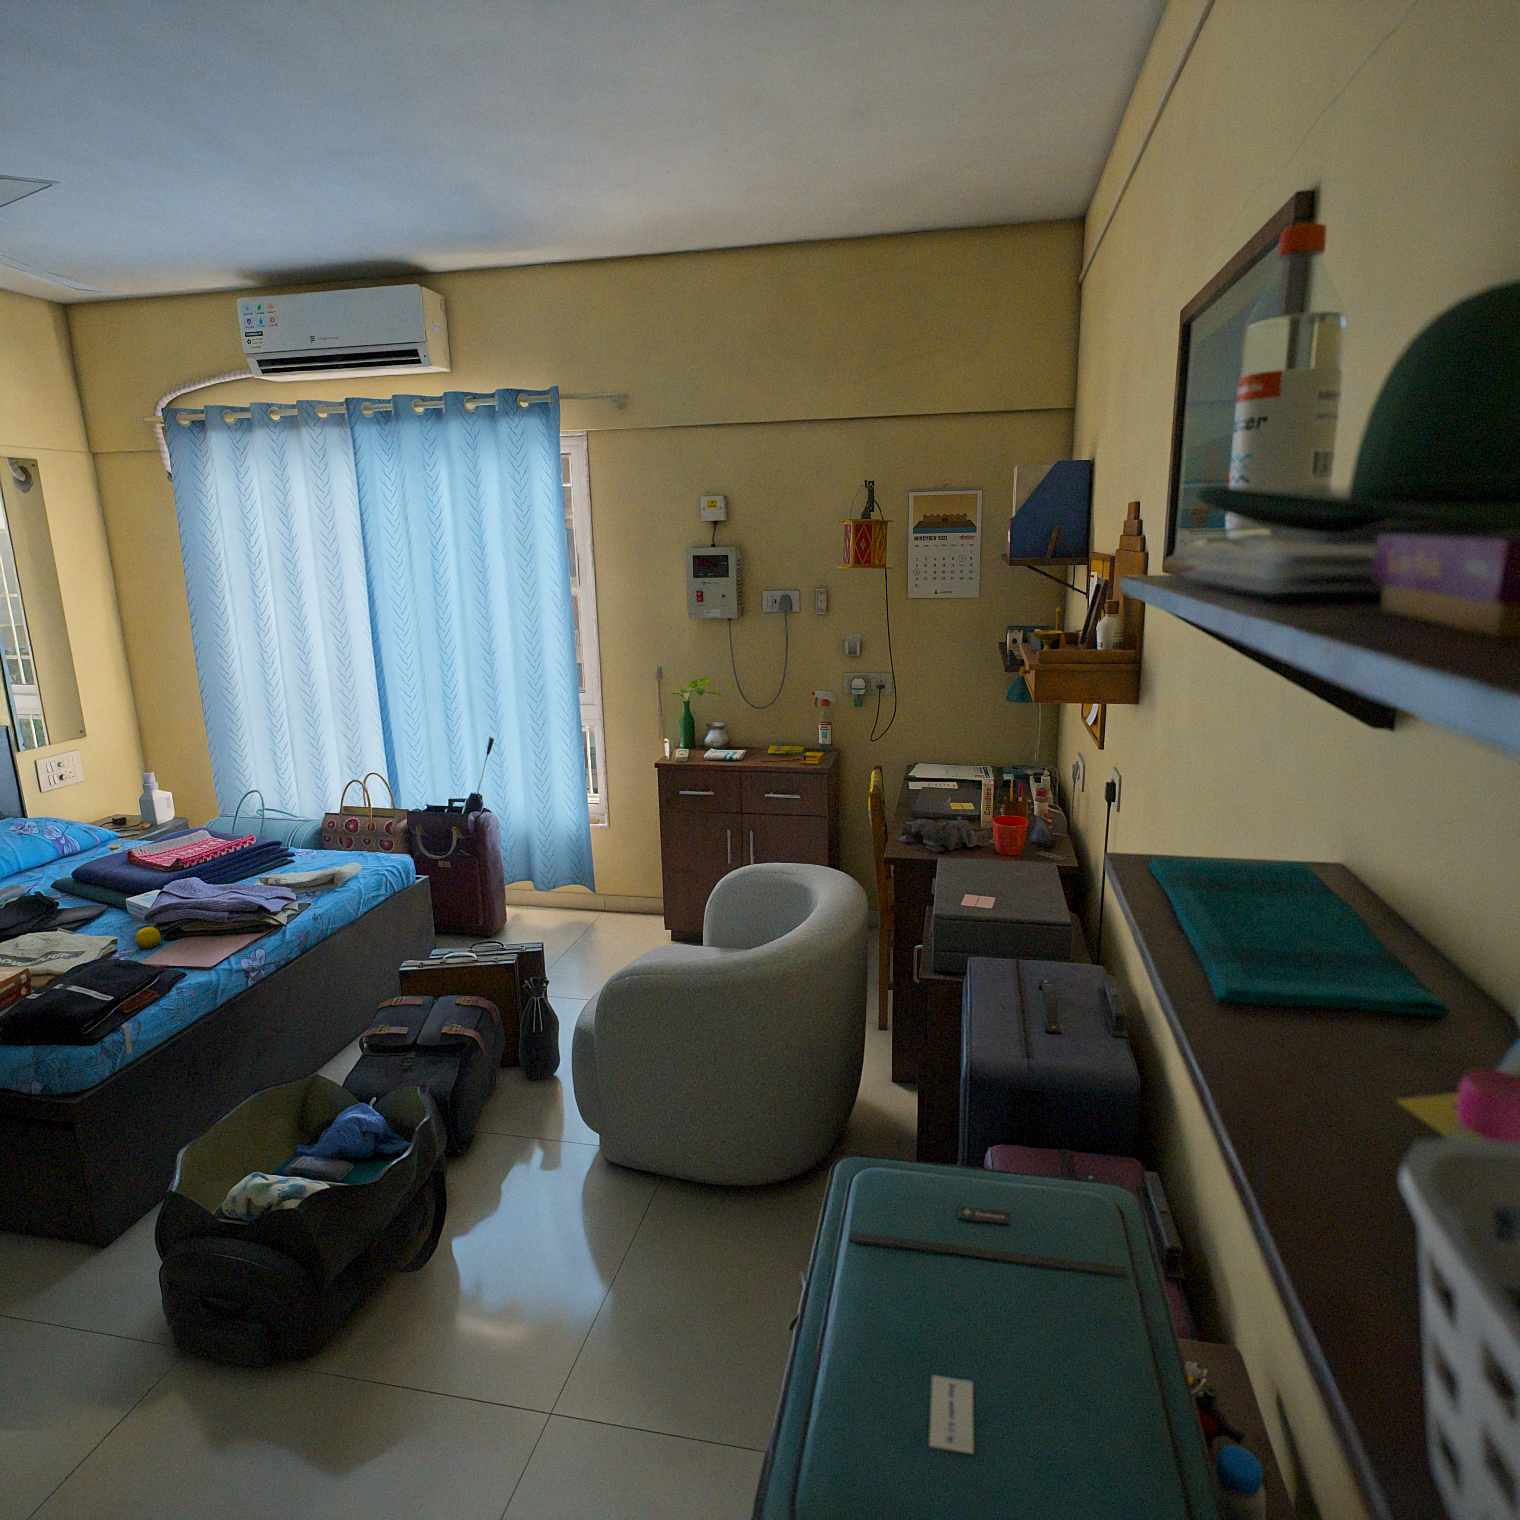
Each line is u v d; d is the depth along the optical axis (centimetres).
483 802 416.7
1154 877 95.4
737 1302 219.8
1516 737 27.2
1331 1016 68.0
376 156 276.6
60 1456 186.1
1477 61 75.9
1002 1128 177.3
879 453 381.2
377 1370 203.8
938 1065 243.9
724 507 394.9
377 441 413.3
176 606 463.3
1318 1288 43.9
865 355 371.8
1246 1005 69.8
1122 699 215.4
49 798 437.3
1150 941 80.8
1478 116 75.5
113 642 468.0
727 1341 209.2
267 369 411.5
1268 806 122.4
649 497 404.1
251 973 290.6
